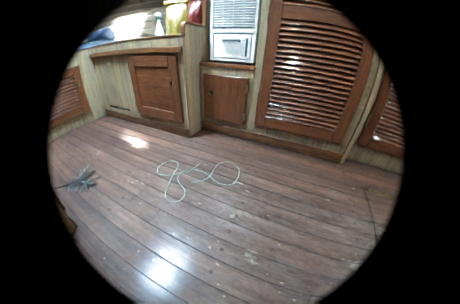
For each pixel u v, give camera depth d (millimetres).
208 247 480
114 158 833
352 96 687
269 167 833
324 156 902
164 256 445
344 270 405
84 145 926
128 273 389
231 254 464
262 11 676
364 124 790
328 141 858
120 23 1237
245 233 525
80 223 493
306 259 450
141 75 949
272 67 778
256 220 569
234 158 886
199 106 1067
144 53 871
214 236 512
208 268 427
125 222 527
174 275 403
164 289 369
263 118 935
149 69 902
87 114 1184
